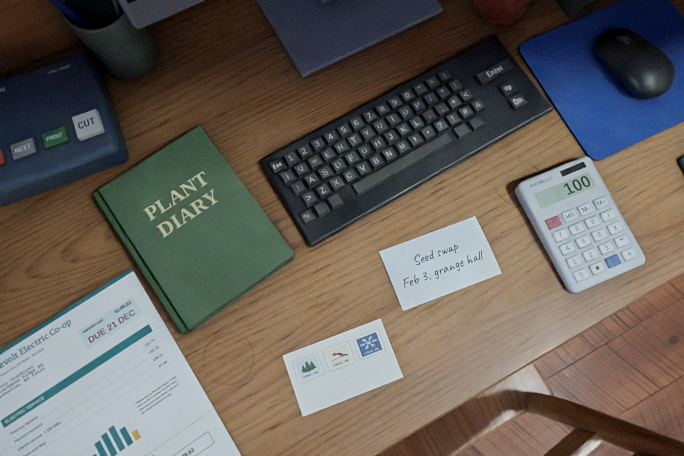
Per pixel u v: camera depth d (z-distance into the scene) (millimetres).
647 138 656
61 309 599
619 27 698
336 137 639
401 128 642
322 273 610
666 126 657
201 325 594
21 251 619
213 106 671
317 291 604
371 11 701
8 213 632
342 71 685
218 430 560
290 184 628
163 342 588
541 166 646
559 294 602
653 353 1312
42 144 608
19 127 614
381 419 565
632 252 600
